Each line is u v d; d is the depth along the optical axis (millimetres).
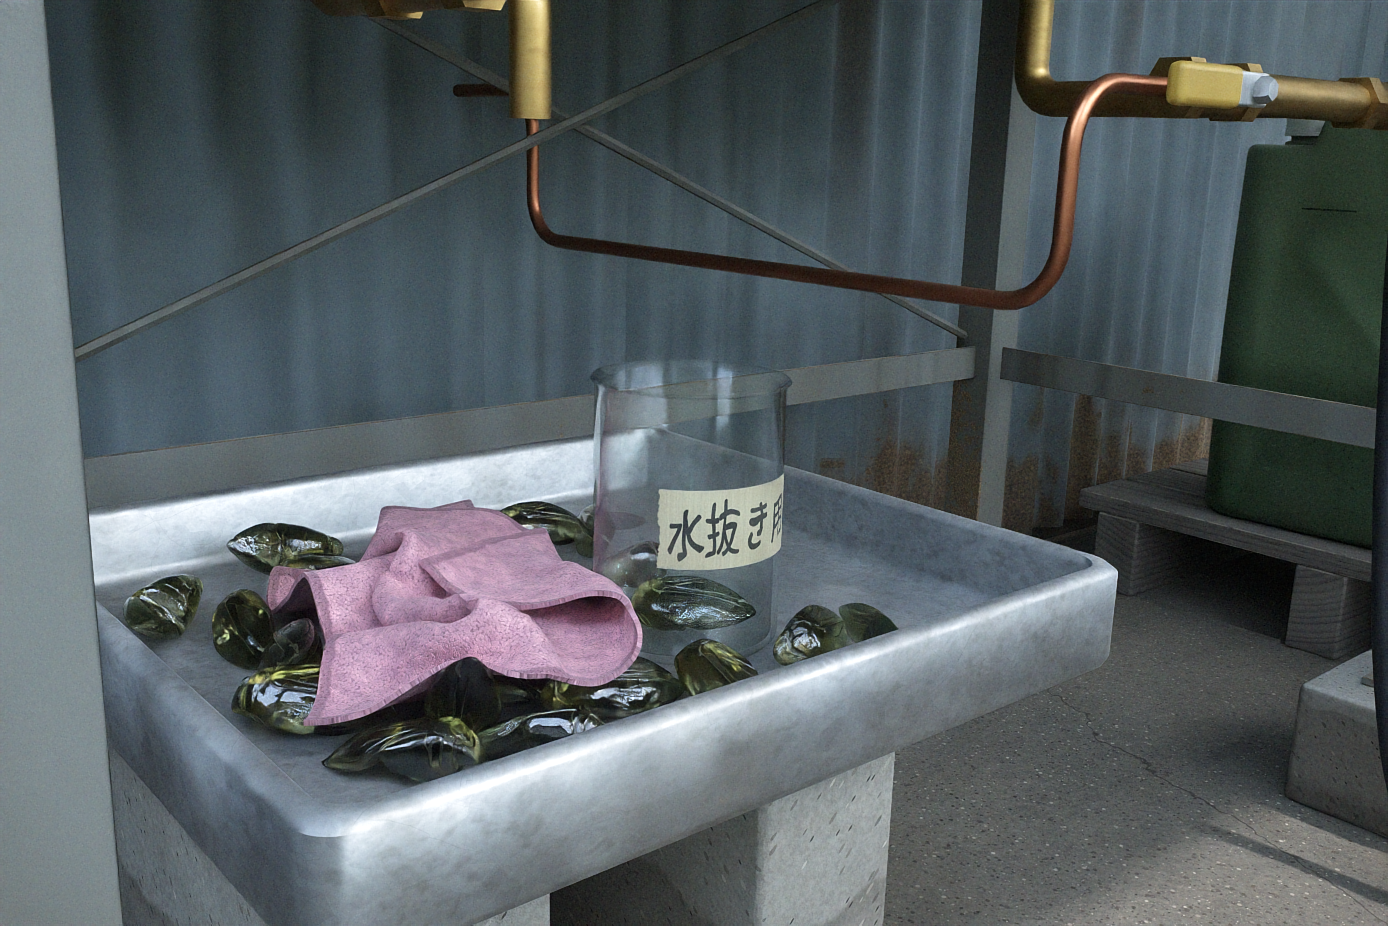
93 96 805
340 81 918
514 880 401
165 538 663
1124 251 1598
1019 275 1206
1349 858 900
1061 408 1562
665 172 953
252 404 925
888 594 666
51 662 294
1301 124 1293
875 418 1354
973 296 623
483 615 479
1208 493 1361
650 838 435
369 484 731
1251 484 1318
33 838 299
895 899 836
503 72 996
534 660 470
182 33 833
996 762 1026
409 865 374
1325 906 842
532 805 399
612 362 1124
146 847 552
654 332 1128
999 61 1152
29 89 268
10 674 288
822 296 1272
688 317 1164
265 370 924
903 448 1401
